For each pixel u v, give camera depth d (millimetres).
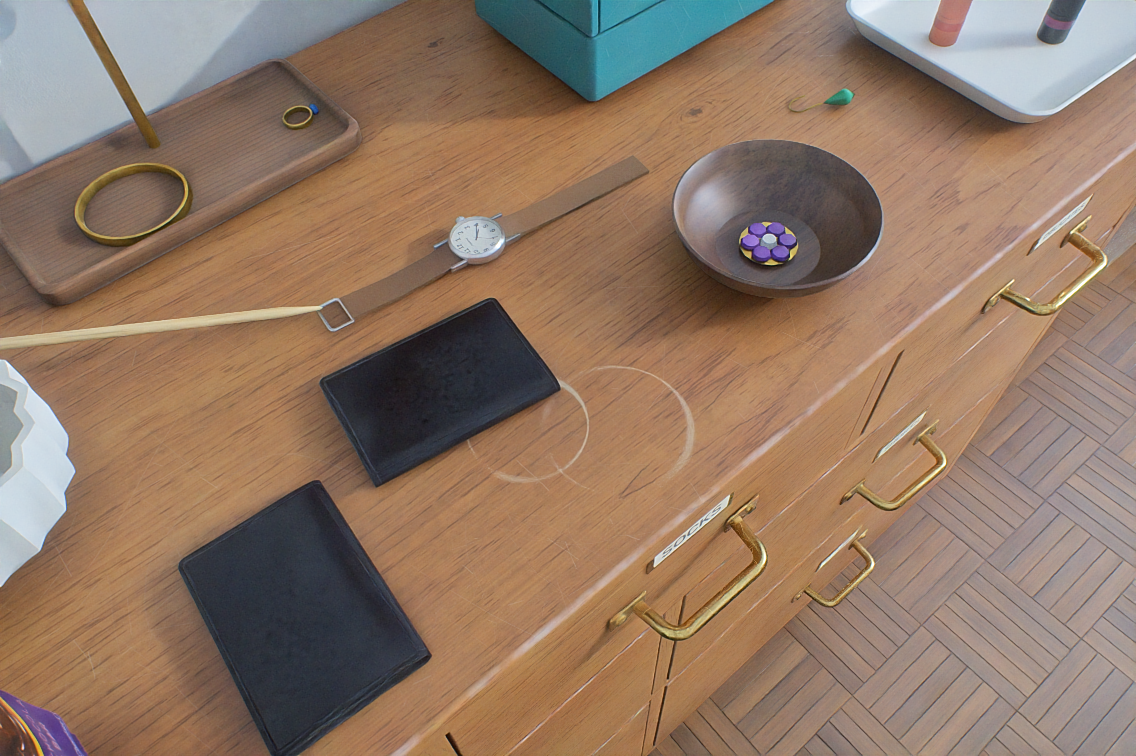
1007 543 1332
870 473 822
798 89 615
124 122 624
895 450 831
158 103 631
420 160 586
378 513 439
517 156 586
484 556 424
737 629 893
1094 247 694
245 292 524
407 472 452
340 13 680
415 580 418
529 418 468
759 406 468
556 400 474
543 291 518
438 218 555
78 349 503
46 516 399
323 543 419
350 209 562
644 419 465
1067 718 1190
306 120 594
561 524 432
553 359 490
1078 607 1274
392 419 457
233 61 648
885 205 549
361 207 562
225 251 544
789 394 472
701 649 825
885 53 635
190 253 544
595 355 490
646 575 524
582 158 583
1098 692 1208
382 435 452
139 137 593
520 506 438
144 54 604
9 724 302
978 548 1328
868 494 805
